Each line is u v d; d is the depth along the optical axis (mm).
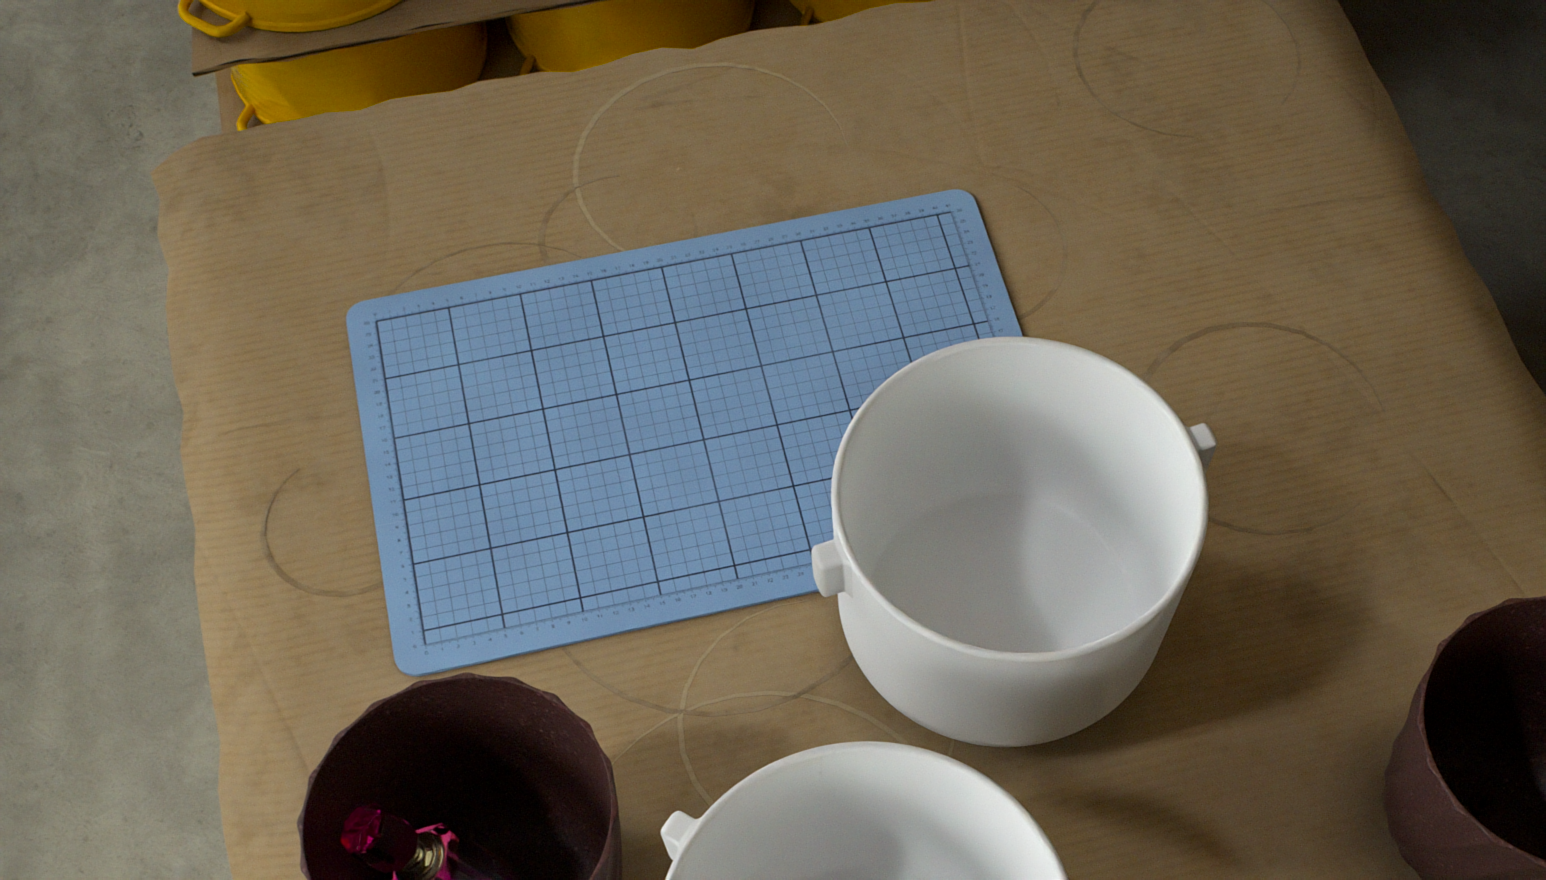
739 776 861
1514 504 932
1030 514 888
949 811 741
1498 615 759
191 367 981
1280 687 884
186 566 1804
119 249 1985
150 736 1719
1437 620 901
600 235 1009
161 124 2067
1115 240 1009
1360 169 1034
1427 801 741
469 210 1017
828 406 954
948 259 999
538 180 1027
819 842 793
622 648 892
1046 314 986
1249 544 920
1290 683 885
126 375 1909
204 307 991
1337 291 994
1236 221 1016
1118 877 839
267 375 965
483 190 1023
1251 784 860
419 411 951
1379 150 1043
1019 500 891
